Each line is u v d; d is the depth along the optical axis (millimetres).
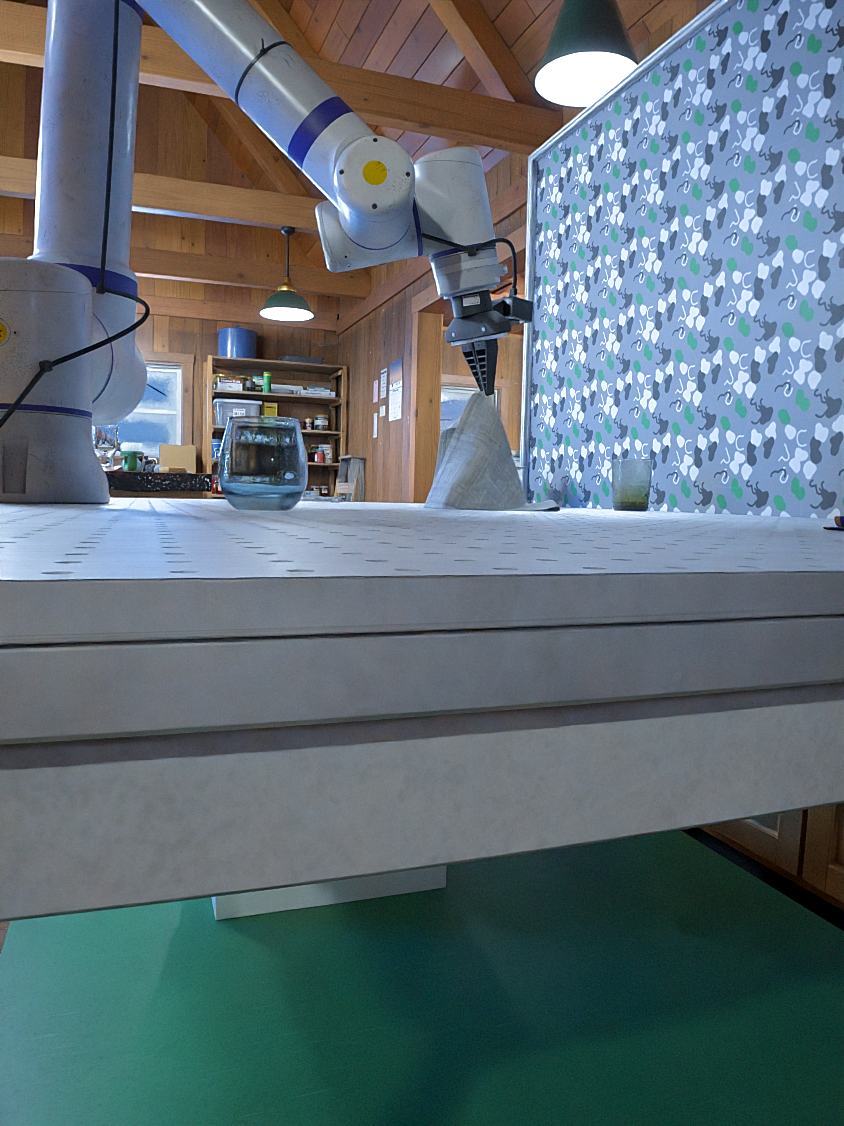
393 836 185
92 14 1029
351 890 1236
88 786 161
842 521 580
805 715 225
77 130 1039
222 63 936
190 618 154
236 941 1113
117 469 2669
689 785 213
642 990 1018
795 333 1318
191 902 1218
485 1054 892
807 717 225
